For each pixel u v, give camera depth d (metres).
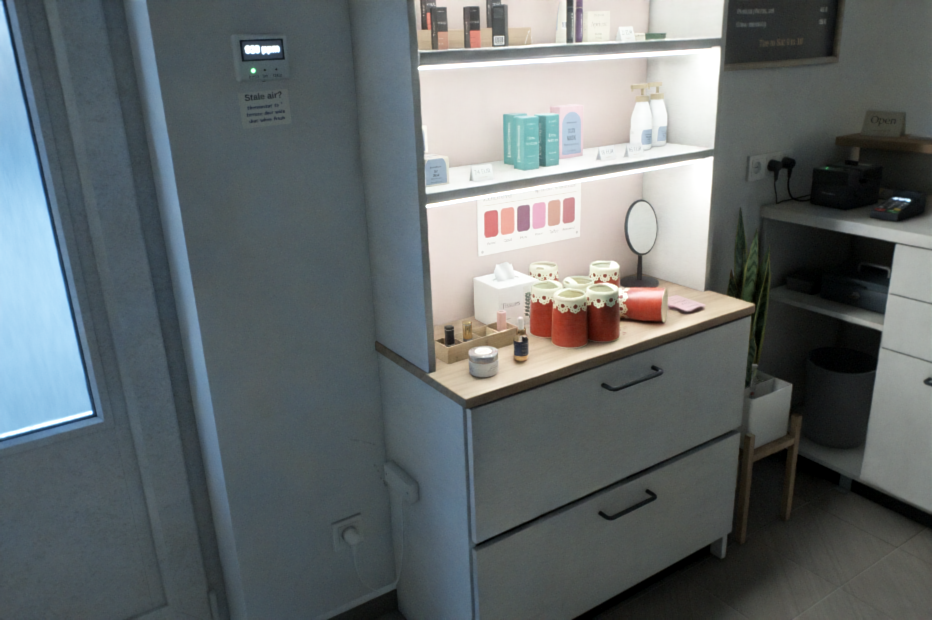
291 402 1.788
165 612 1.951
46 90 1.529
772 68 2.426
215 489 1.858
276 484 1.822
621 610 2.087
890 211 2.282
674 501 2.031
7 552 1.715
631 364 1.792
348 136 1.696
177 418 1.853
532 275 1.977
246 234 1.625
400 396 1.807
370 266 1.791
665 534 2.047
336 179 1.706
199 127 1.517
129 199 1.646
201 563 1.965
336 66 1.639
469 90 1.812
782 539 2.349
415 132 1.490
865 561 2.238
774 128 2.508
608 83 2.043
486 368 1.622
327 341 1.799
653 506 1.985
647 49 1.766
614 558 1.950
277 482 1.822
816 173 2.497
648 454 1.916
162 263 1.740
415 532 1.906
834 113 2.670
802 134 2.600
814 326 2.897
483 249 1.952
